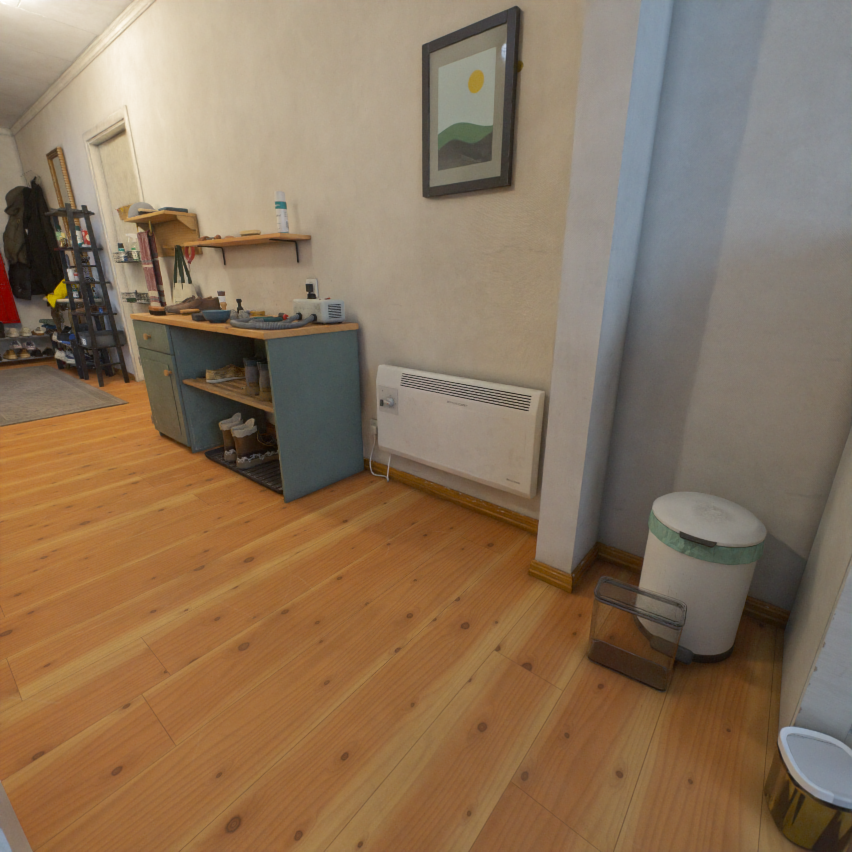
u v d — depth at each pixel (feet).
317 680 3.504
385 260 6.021
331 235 6.573
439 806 2.669
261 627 4.035
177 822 2.587
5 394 12.009
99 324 13.778
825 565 2.987
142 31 8.501
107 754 2.956
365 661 3.679
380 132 5.547
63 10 8.559
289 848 2.471
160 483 6.860
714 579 3.418
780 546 3.914
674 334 4.030
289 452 6.119
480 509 5.986
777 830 2.557
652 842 2.501
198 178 8.533
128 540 5.367
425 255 5.576
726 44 3.330
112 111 10.172
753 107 3.322
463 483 6.127
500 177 4.617
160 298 10.266
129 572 4.784
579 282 3.704
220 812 2.636
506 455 5.223
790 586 3.942
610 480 4.762
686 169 3.673
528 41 4.198
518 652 3.772
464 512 6.032
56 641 3.873
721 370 3.868
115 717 3.205
